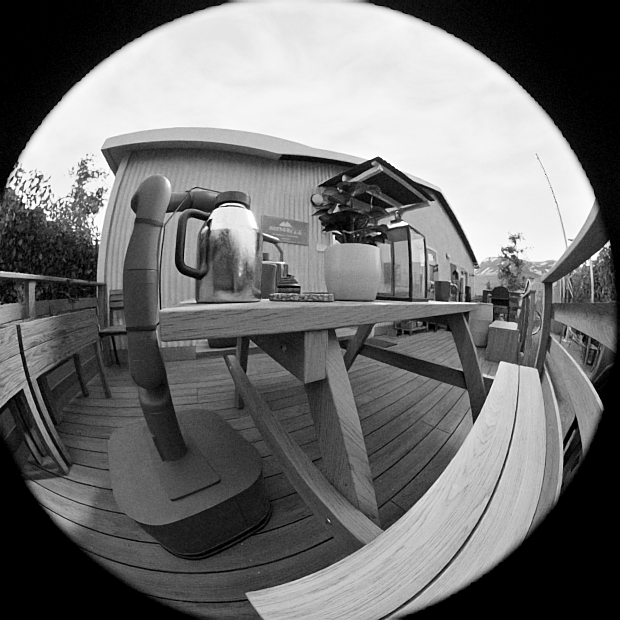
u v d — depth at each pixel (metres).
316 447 0.848
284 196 2.404
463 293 3.455
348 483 0.236
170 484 0.288
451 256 5.392
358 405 1.241
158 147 1.441
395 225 0.522
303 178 2.503
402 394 1.325
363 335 1.289
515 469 0.113
